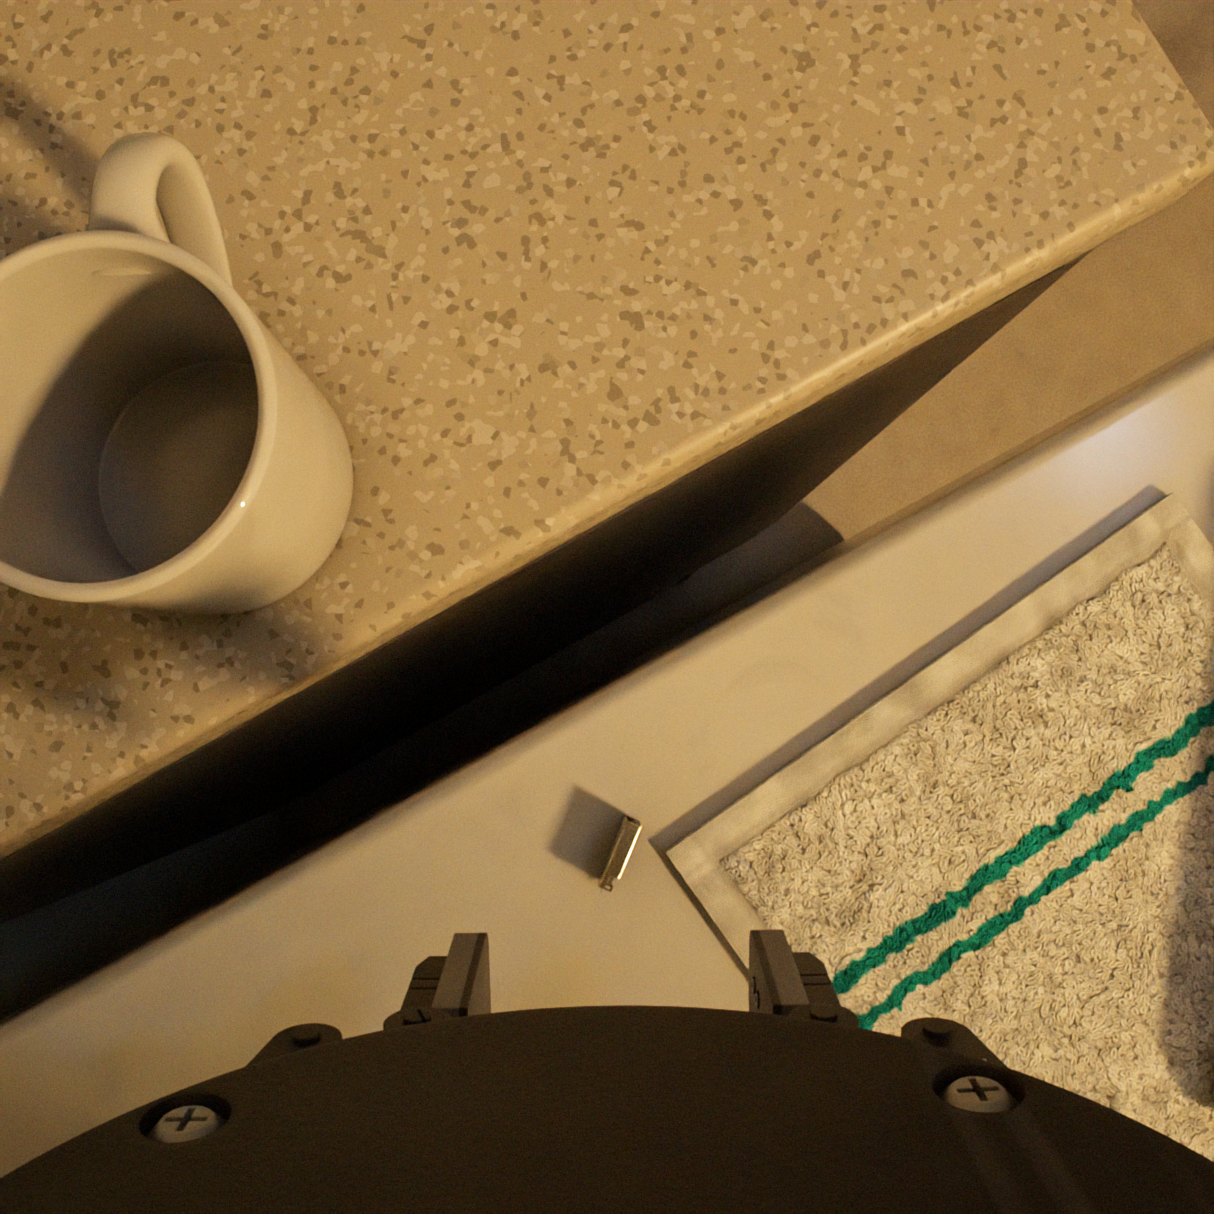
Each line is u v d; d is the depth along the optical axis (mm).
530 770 329
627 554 544
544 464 344
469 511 343
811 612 331
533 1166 50
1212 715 324
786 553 1255
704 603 1252
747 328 346
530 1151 51
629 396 345
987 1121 52
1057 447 334
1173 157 348
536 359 345
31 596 342
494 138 349
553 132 349
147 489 337
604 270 347
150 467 337
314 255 348
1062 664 325
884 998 320
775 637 330
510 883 327
